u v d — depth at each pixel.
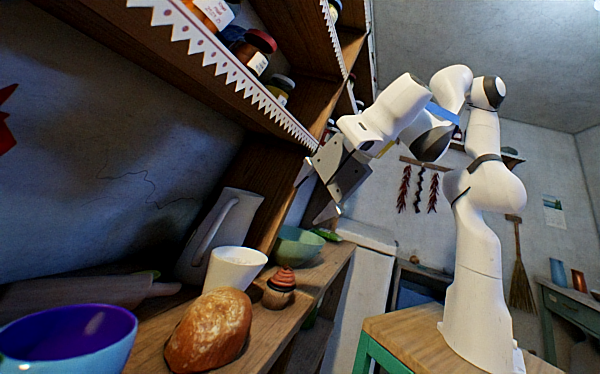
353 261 1.309
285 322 0.387
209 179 0.593
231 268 0.367
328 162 0.403
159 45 0.276
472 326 0.432
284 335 0.354
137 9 0.212
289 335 0.371
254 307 0.402
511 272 2.028
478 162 0.613
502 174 0.555
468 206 0.587
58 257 0.342
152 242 0.480
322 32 0.617
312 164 0.424
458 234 0.554
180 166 0.504
